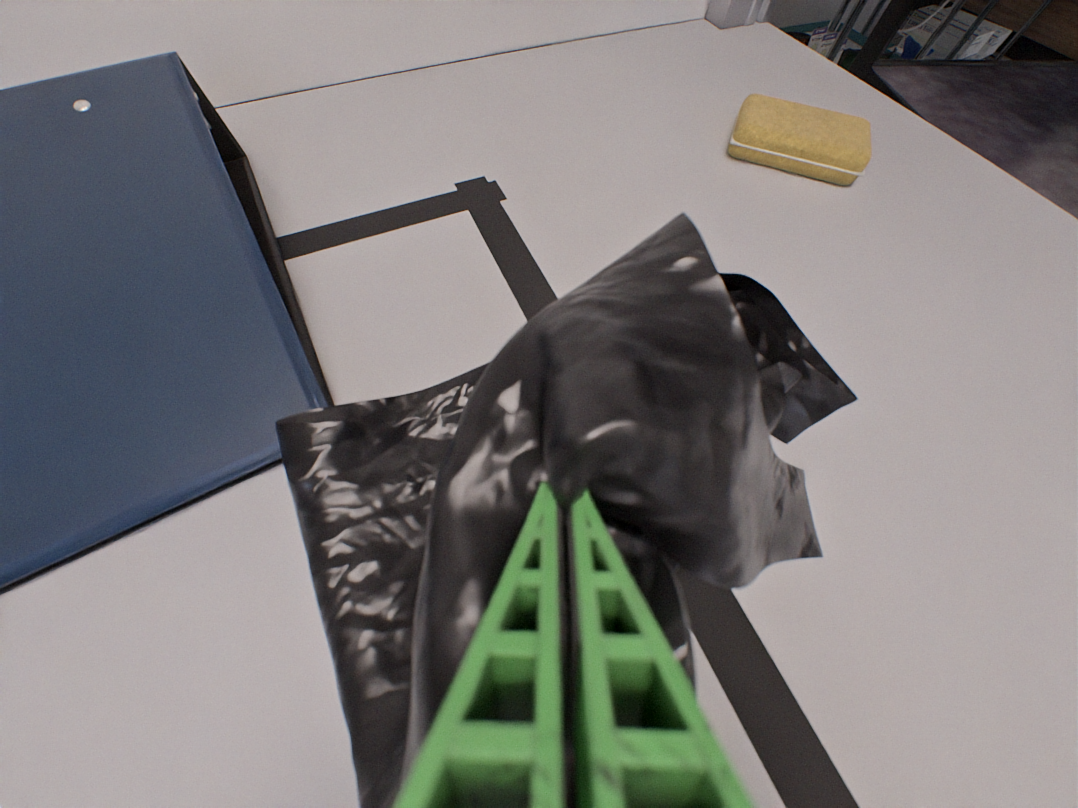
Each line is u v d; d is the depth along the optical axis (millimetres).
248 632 168
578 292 130
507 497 109
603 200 309
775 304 212
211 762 147
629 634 62
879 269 280
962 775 150
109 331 195
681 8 460
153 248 209
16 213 204
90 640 165
